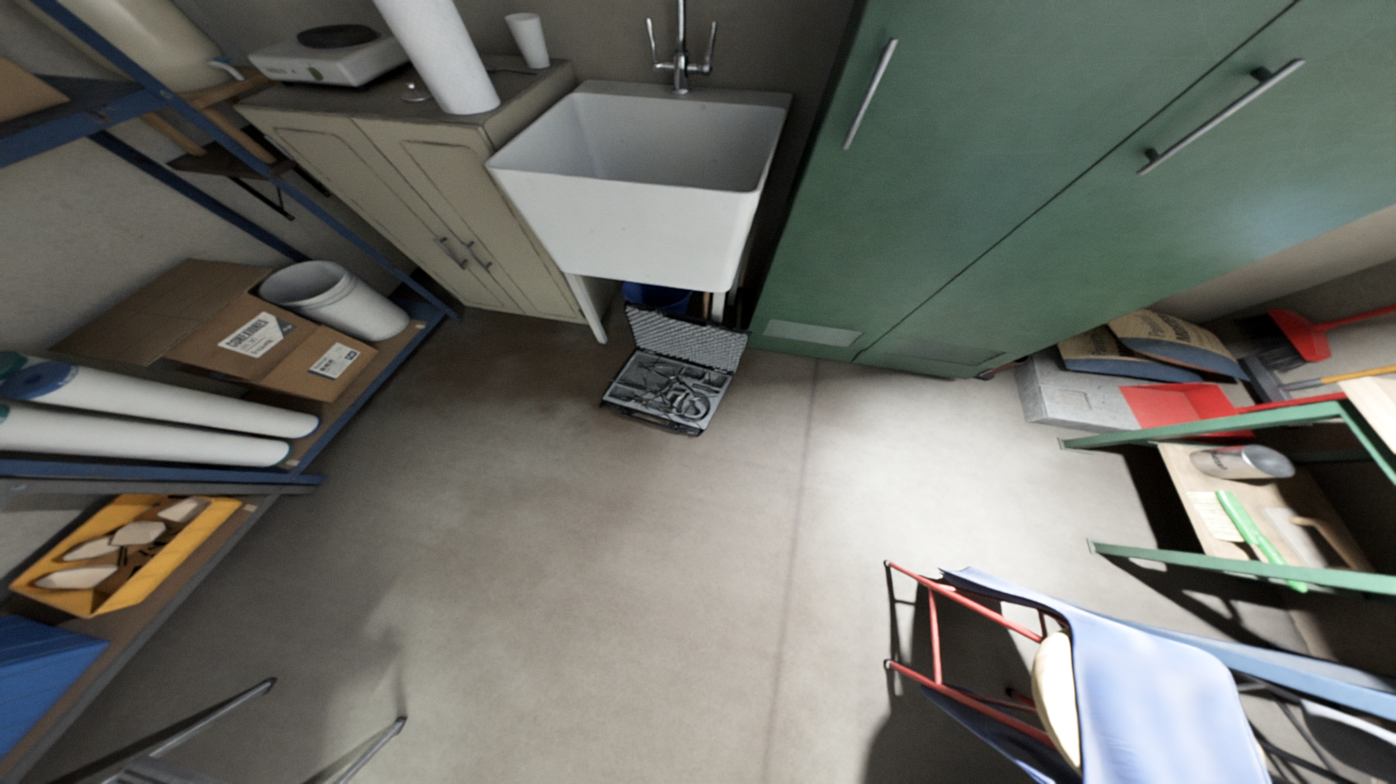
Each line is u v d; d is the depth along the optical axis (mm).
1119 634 562
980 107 476
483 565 1002
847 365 1372
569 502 1096
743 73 811
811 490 1111
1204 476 926
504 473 1147
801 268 852
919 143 533
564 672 873
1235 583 967
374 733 815
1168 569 986
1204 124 425
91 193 832
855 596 956
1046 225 621
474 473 1148
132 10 678
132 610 854
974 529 1046
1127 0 364
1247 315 1164
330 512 1084
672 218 672
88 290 865
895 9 403
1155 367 1155
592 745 802
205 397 858
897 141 537
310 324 1050
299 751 800
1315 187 489
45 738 736
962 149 530
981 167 549
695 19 735
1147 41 389
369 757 739
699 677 866
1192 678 529
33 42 724
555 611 942
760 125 814
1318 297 1031
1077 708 521
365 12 840
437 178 788
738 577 982
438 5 539
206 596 966
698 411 1250
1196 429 873
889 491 1108
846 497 1099
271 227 1152
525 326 1492
